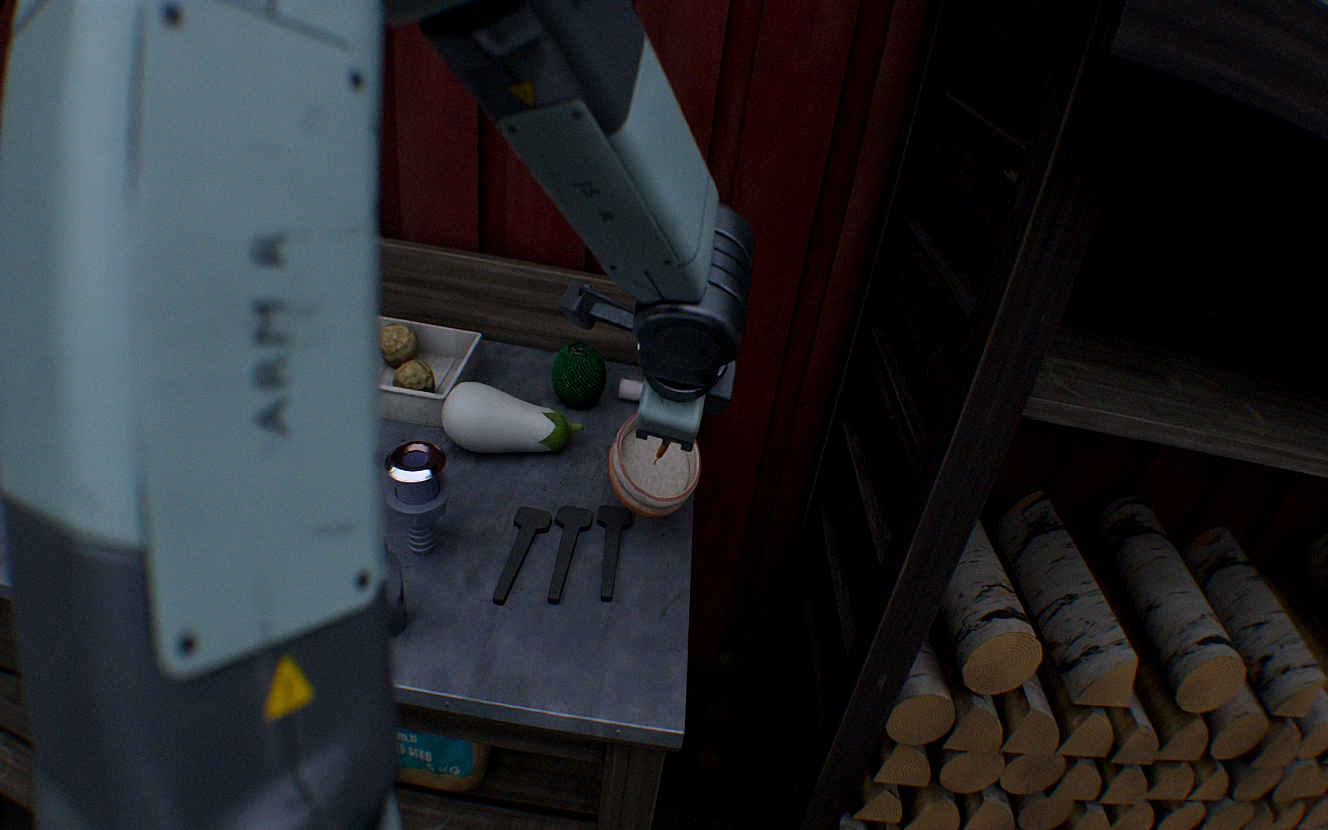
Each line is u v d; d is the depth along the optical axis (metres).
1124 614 1.077
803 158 0.942
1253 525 1.247
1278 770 0.959
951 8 0.786
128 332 0.110
